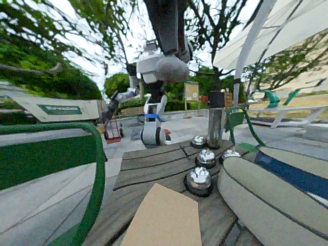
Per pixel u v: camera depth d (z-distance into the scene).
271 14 1.347
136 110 2.784
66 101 1.917
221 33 3.189
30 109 1.840
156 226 0.113
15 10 2.918
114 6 2.902
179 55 0.125
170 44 0.088
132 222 0.119
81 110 2.029
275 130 1.698
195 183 0.151
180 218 0.117
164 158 0.305
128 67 0.578
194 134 1.920
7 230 0.589
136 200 0.142
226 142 0.362
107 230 0.121
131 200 0.143
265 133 1.545
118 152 1.243
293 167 0.140
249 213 0.108
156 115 0.602
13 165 0.199
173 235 0.107
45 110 1.872
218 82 5.510
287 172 0.146
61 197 0.650
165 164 0.270
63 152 0.206
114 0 2.817
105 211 0.136
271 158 0.155
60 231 0.504
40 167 0.209
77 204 0.579
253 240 0.113
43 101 1.836
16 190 0.815
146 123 0.602
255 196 0.096
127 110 2.667
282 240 0.098
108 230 0.121
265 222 0.100
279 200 0.126
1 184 0.205
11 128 0.175
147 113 0.640
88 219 0.165
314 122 2.122
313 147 1.156
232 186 0.115
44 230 0.531
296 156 0.175
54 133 2.532
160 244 0.104
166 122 3.219
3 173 0.200
